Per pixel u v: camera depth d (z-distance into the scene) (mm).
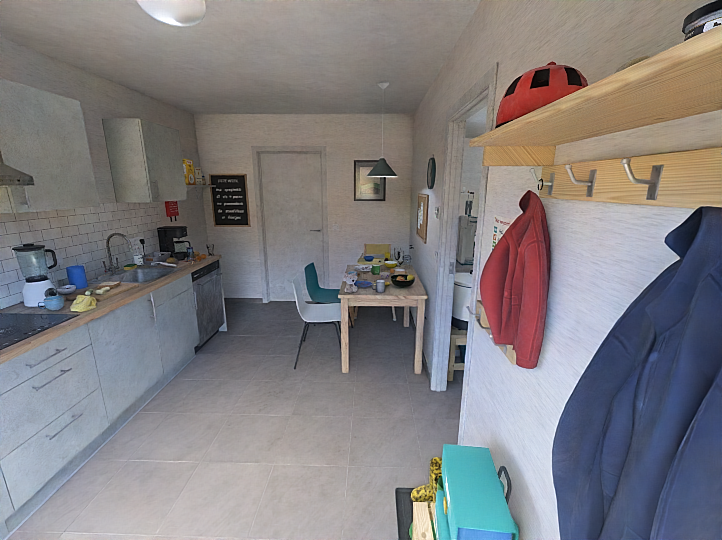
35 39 2120
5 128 1805
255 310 4643
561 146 943
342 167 4448
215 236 4731
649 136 644
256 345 3627
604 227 766
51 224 2415
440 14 1799
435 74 2767
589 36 826
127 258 3172
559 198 915
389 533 1669
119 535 1656
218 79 2911
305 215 4679
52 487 1875
